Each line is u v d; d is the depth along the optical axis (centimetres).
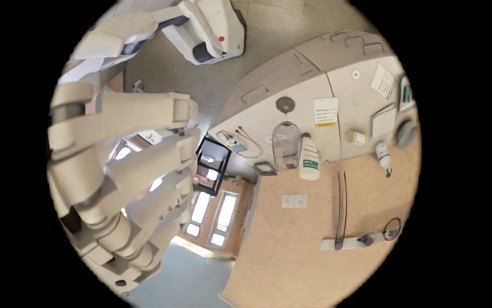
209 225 308.3
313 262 27.2
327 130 36.7
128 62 96.5
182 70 112.7
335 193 42.3
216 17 37.4
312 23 36.6
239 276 43.8
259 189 82.3
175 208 5.5
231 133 57.7
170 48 85.6
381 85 9.8
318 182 53.6
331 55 23.8
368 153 33.4
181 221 5.6
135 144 240.6
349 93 20.8
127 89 151.7
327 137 39.5
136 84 122.6
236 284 39.4
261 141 56.4
